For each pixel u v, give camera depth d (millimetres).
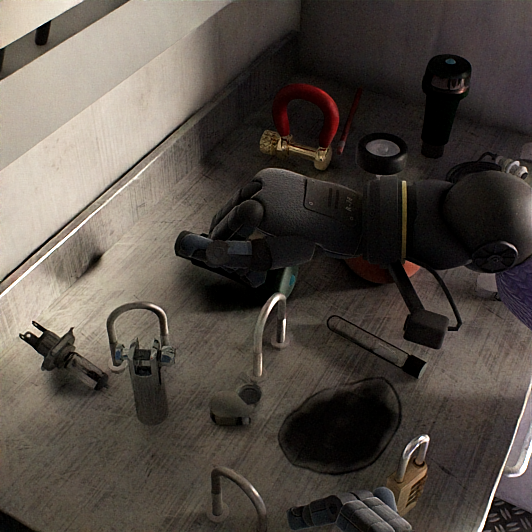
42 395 660
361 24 1033
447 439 635
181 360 692
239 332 718
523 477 1452
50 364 651
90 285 761
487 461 620
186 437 631
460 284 772
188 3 713
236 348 704
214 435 633
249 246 504
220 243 498
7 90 540
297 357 697
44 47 575
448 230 502
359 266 748
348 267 788
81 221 741
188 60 843
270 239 505
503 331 726
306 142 956
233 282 768
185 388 669
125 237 816
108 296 750
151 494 592
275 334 706
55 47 570
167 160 846
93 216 752
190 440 629
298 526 494
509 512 1510
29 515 578
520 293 520
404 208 501
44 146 673
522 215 486
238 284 766
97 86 632
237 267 507
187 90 864
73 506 584
